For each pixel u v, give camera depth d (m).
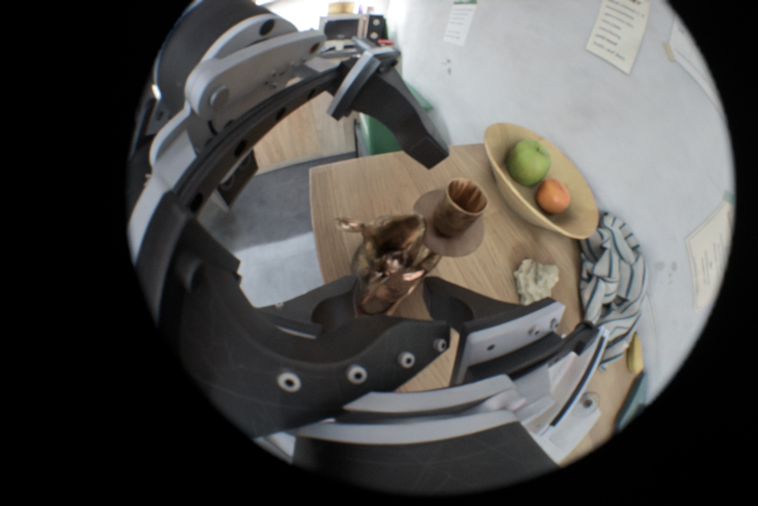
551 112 0.309
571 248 0.230
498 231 0.220
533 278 0.158
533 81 0.319
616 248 0.179
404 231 0.079
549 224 0.164
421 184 0.239
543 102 0.318
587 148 0.257
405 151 0.106
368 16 0.715
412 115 0.097
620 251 0.171
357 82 0.073
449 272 0.174
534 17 0.227
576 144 0.278
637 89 0.116
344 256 0.157
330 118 1.077
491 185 0.272
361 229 0.093
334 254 0.155
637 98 0.124
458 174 0.269
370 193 0.211
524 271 0.169
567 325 0.145
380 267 0.079
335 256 0.155
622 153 0.188
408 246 0.079
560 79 0.258
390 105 0.096
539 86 0.311
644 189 0.154
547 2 0.173
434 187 0.241
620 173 0.200
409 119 0.099
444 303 0.084
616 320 0.107
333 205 0.188
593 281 0.160
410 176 0.244
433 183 0.245
